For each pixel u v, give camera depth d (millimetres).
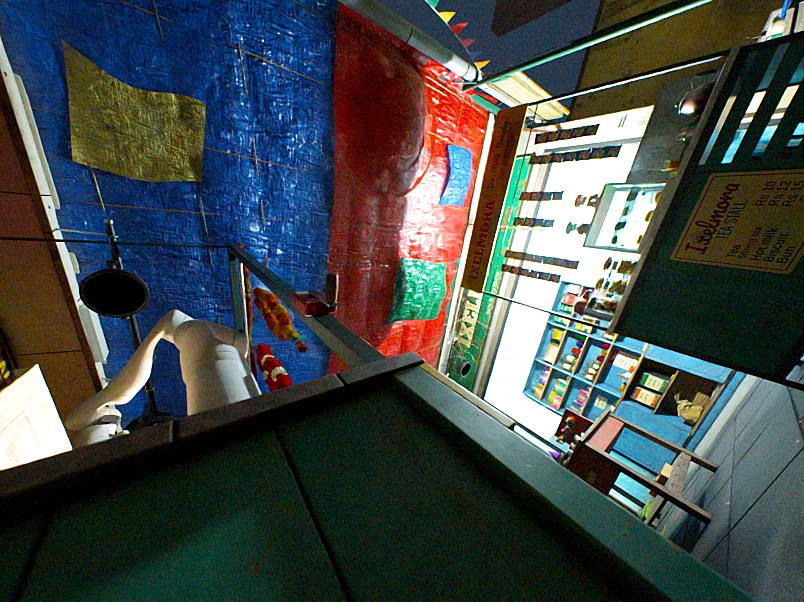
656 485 1887
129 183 1540
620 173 3703
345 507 213
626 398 3809
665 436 3410
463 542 197
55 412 417
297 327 2440
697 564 182
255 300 1385
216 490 216
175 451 237
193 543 181
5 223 1268
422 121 2340
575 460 2293
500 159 2434
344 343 485
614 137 2815
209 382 353
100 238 1548
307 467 243
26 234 1307
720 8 2891
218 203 1796
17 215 1273
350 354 472
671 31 3182
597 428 2423
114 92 1378
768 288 1404
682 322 1668
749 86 1374
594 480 2196
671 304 1696
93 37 1287
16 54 1189
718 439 2501
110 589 157
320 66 1839
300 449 261
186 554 176
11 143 1189
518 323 5143
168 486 216
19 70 1213
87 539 178
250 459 246
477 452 265
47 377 1543
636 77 1687
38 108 1294
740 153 1421
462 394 342
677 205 1618
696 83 1655
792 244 1333
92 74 1319
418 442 283
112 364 1776
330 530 196
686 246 1614
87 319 1538
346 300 2692
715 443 2523
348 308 2768
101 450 217
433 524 207
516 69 2244
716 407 3059
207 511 201
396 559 183
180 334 621
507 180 2407
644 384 3612
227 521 196
